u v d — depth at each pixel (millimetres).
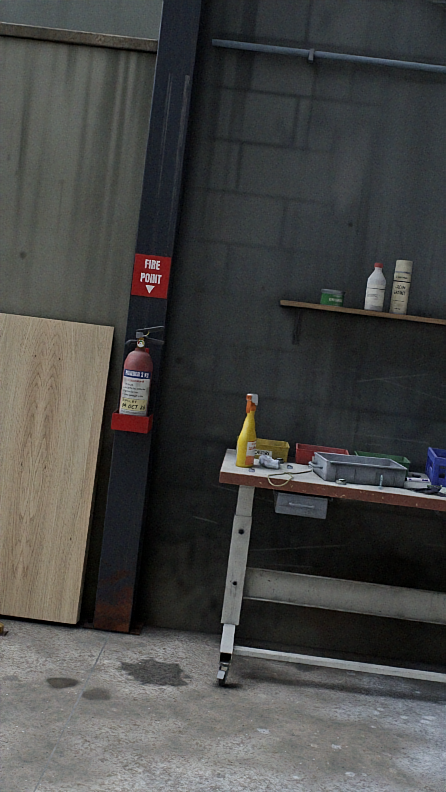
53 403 4192
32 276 4215
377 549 4257
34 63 4134
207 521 4278
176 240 4095
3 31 4113
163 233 4025
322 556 4270
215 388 4224
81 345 4195
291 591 4069
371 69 4077
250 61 4095
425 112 4083
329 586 4061
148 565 4307
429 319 3990
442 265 4136
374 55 4071
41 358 4199
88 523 4176
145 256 4034
